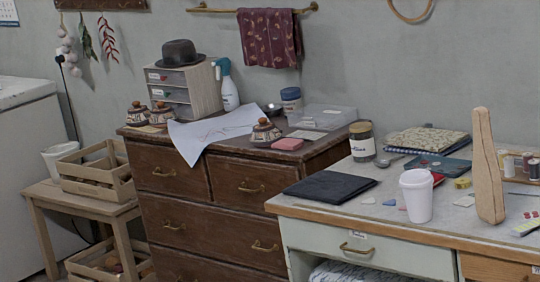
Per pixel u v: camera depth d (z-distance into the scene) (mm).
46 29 4305
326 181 2759
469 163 2767
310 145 3036
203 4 3566
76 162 4140
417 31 2984
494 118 2914
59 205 4017
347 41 3184
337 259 2670
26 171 4229
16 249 4230
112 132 4259
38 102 4241
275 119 3373
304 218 2642
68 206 3972
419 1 2939
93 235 4678
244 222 3256
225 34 3556
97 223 4615
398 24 3022
